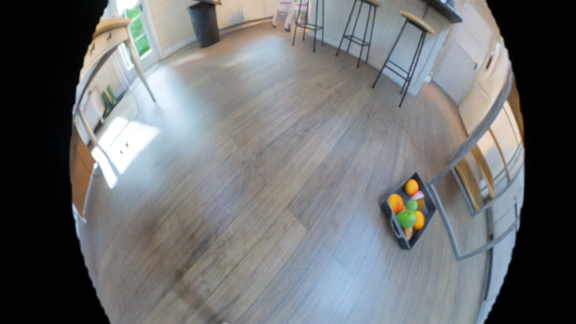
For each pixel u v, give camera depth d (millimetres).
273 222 492
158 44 1297
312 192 565
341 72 1184
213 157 608
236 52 1324
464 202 565
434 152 783
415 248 446
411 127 890
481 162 458
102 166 432
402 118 931
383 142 756
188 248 394
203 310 297
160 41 1308
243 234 457
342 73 1174
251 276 389
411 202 491
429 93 1475
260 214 502
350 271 416
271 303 352
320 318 334
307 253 445
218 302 325
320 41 1708
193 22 1197
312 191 567
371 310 339
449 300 275
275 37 1667
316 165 633
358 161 665
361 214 528
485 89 642
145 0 637
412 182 541
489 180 378
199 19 1188
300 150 668
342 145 708
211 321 285
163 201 460
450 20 477
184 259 369
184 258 371
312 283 394
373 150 713
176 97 865
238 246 433
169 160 571
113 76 745
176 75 1089
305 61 1231
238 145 655
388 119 888
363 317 329
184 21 1479
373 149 717
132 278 239
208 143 648
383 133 798
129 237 323
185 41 1706
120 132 640
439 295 310
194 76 1041
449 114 1295
